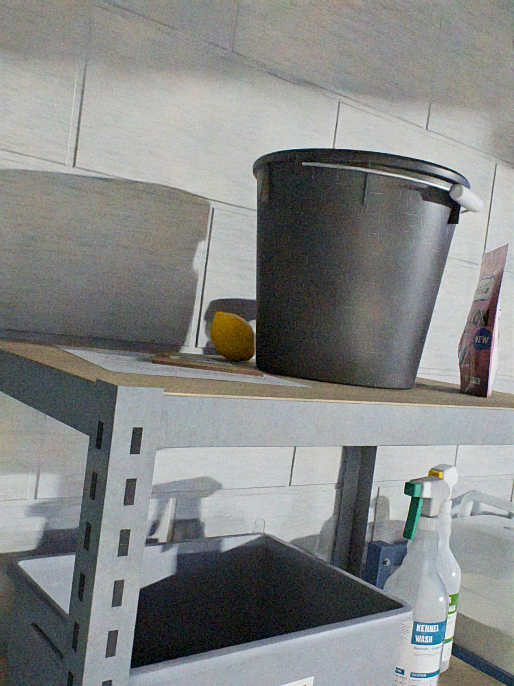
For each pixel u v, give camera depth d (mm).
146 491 532
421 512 967
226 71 1073
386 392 803
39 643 745
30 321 937
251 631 1068
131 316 1023
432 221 833
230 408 573
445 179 826
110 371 645
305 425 622
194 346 1094
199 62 1045
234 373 793
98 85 958
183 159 1045
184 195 1056
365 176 800
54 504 986
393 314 833
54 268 948
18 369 685
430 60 1332
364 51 1233
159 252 1038
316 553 1290
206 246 1088
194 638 1008
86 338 988
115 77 971
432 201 826
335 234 815
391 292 827
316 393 684
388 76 1273
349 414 653
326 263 822
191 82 1040
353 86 1227
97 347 946
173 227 1047
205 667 660
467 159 1425
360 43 1226
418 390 900
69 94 936
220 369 793
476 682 1046
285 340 857
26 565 847
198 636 1012
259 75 1109
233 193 1103
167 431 540
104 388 526
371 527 1374
